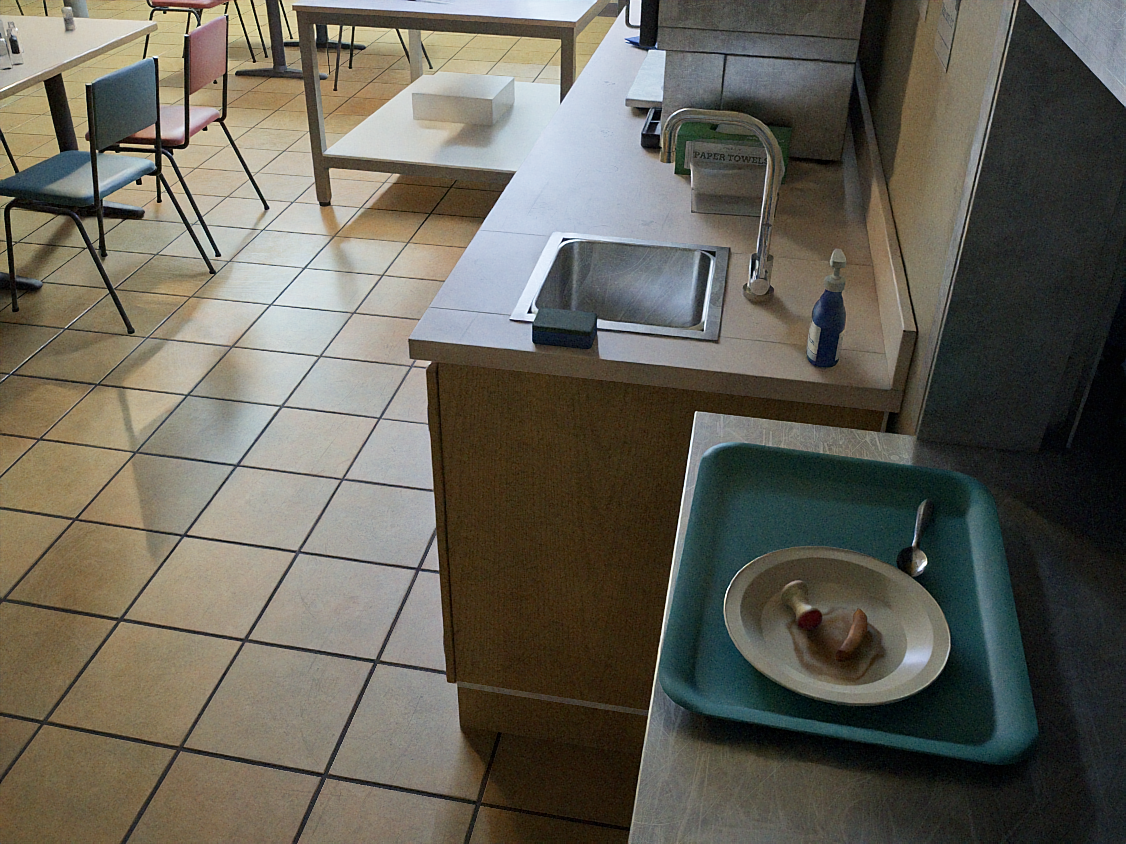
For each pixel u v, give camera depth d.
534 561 1.845
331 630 2.351
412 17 3.923
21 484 2.785
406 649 2.306
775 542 1.195
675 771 0.931
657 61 2.936
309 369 3.315
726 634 1.071
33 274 3.871
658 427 1.643
